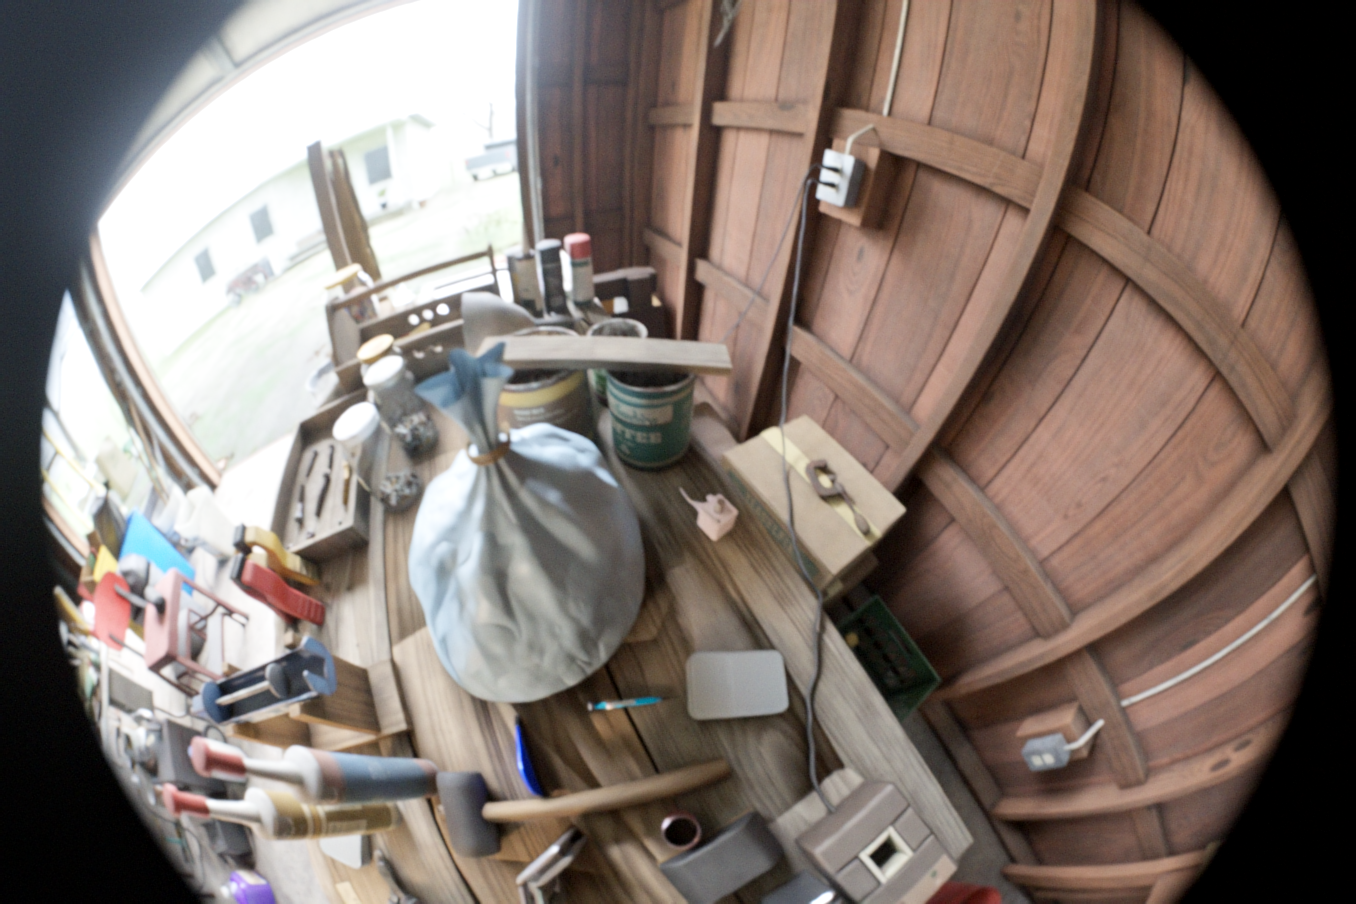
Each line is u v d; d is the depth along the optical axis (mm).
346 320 600
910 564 991
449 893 169
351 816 150
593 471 353
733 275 1322
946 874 171
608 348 481
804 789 313
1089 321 366
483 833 216
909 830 221
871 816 238
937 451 778
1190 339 174
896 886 176
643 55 983
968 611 815
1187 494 231
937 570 896
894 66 404
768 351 1185
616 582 369
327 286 588
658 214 1649
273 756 470
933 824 260
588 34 857
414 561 281
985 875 463
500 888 195
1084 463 454
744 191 1065
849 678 404
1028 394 542
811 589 732
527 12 612
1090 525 456
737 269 1286
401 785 200
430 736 302
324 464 521
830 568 661
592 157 1420
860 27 384
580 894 211
